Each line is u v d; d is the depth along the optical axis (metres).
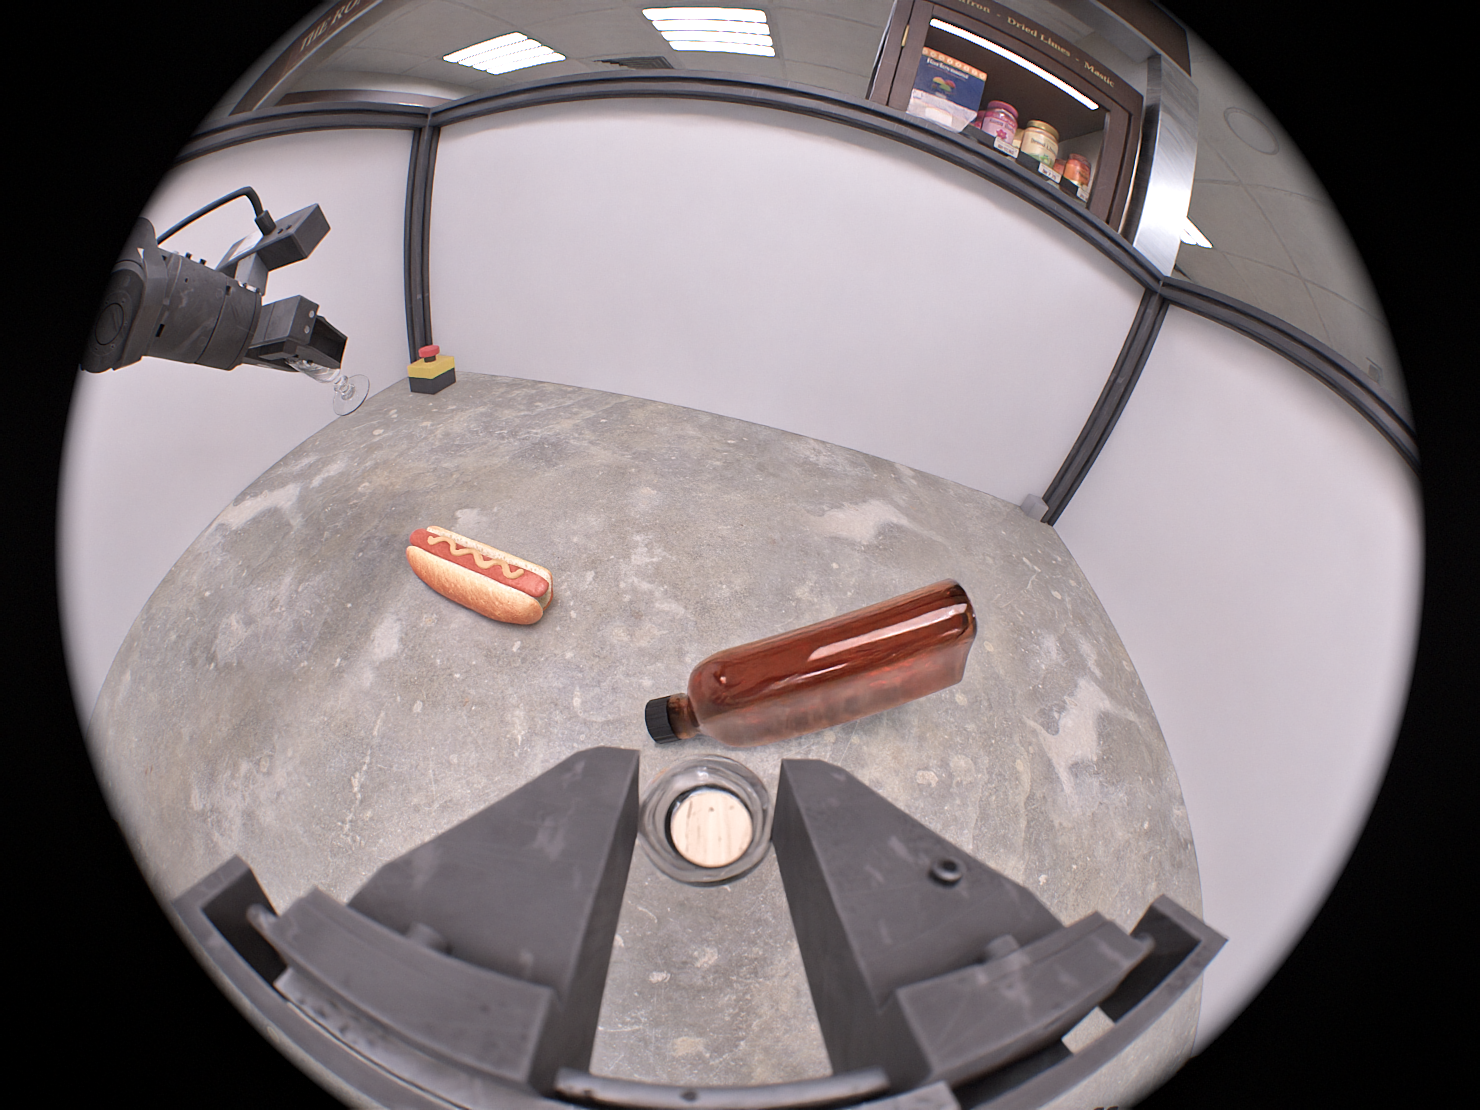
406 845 0.155
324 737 0.177
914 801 0.258
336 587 0.270
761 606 0.383
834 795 0.078
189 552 0.193
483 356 0.652
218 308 0.064
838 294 0.541
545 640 0.304
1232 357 0.251
